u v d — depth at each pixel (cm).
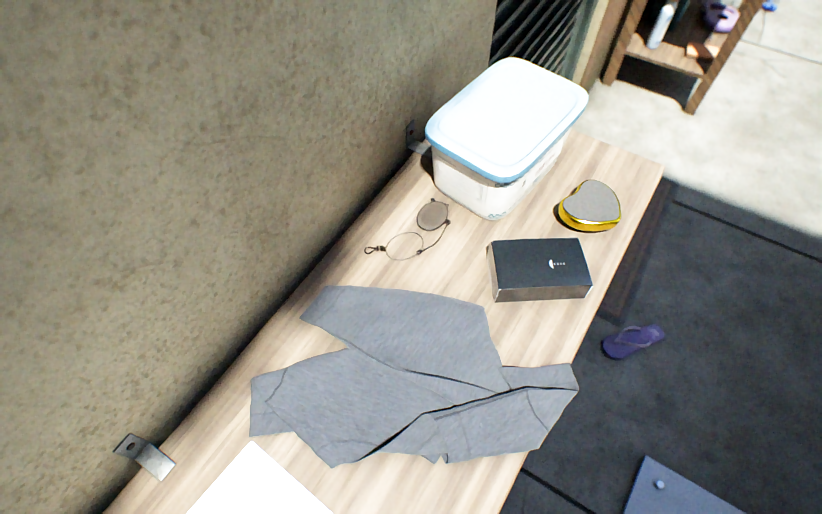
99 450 42.8
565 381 50.6
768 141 177.7
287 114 43.5
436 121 57.1
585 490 117.4
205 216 40.6
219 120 37.0
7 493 36.2
